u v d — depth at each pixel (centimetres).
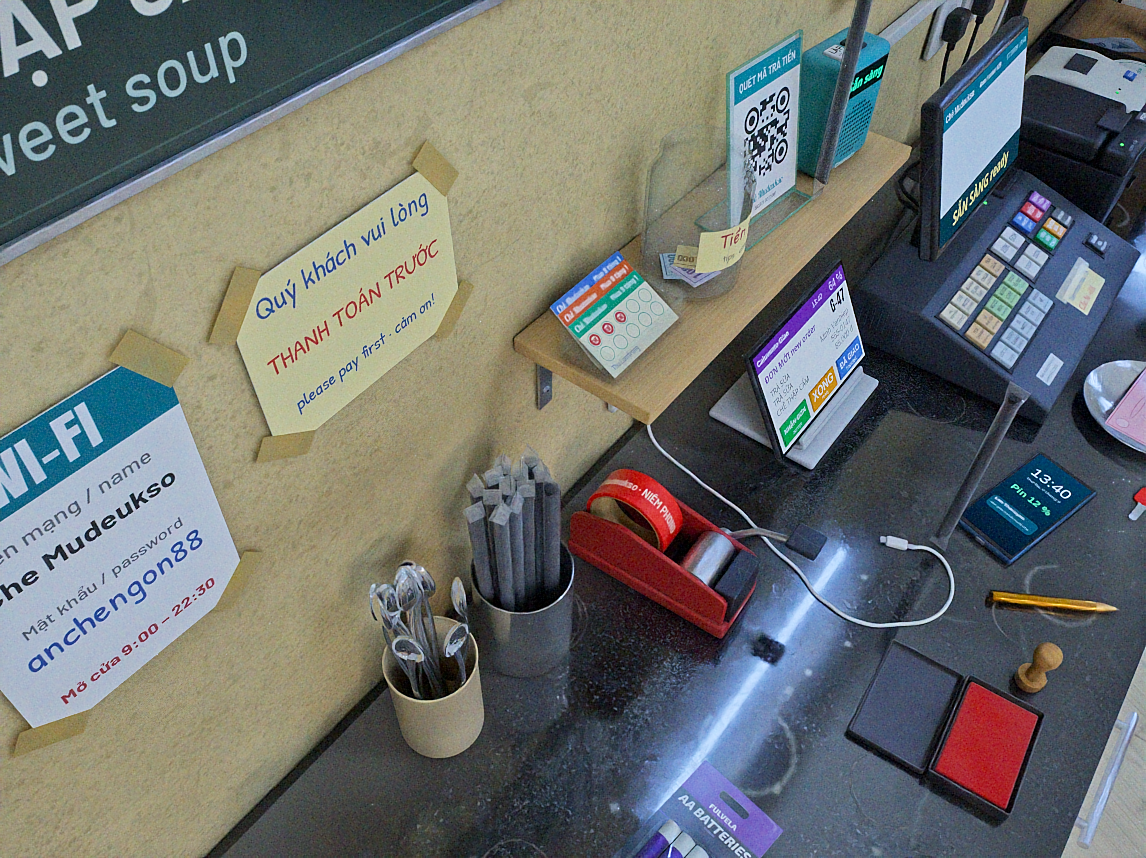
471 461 81.2
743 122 79.2
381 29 47.7
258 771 76.7
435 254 62.6
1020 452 106.4
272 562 64.8
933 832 78.1
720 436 107.2
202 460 54.6
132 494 50.8
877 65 87.2
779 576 94.8
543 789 80.1
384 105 52.9
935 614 91.8
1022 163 133.3
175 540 55.3
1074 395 112.6
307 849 76.4
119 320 45.4
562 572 86.3
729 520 99.4
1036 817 79.1
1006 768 80.4
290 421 58.7
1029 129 129.9
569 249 77.6
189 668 62.8
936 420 109.5
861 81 86.5
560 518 99.2
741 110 78.2
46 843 59.3
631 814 78.8
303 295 54.3
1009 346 110.1
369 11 46.5
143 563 54.0
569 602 82.1
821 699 86.0
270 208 49.8
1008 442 107.4
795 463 104.7
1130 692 184.5
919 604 92.9
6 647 48.7
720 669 87.8
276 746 77.2
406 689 83.7
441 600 89.5
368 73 50.8
